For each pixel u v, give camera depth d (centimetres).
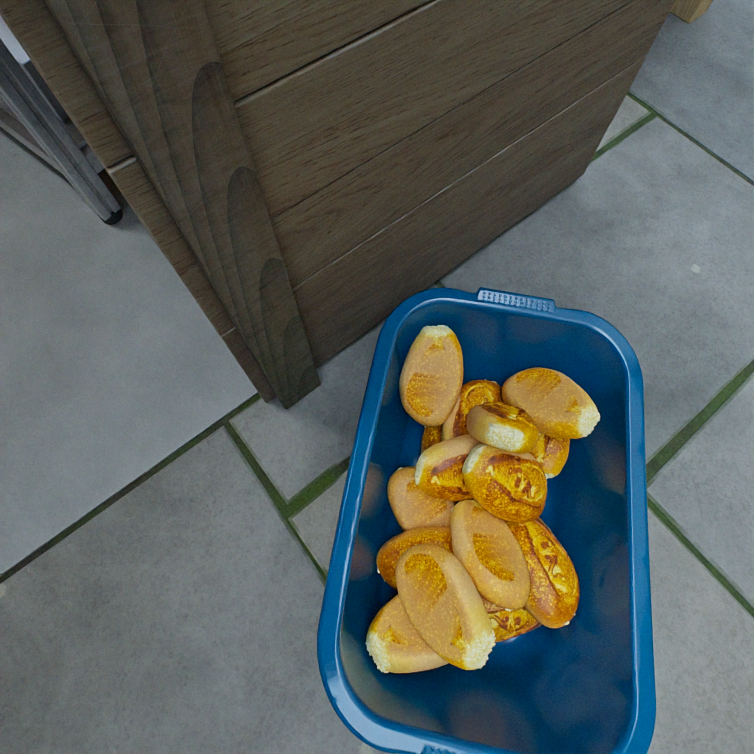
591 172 95.3
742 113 102.2
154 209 34.4
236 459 72.2
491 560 52.4
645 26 63.7
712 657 62.1
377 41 36.4
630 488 54.4
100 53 23.4
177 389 76.6
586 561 58.6
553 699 52.7
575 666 54.5
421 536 59.6
